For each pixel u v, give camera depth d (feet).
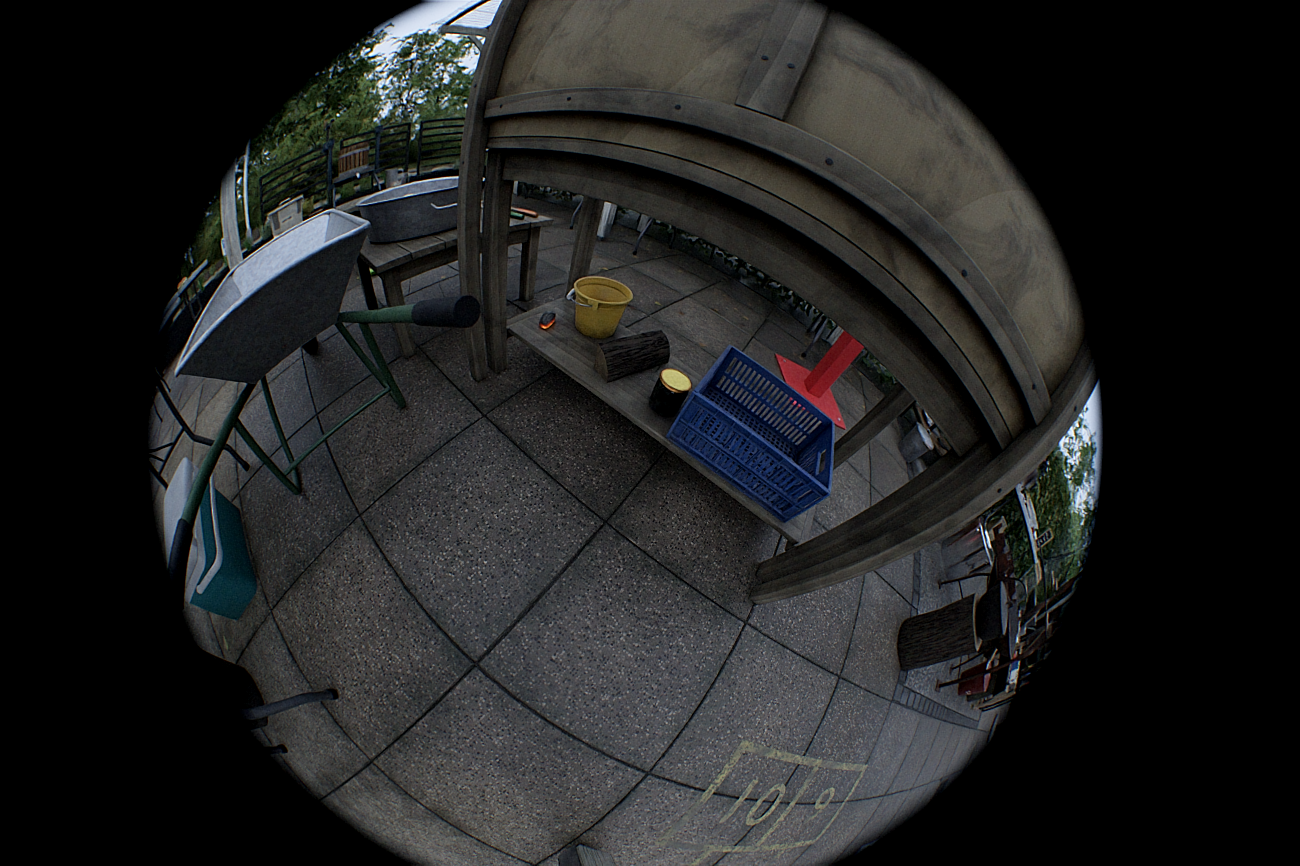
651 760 1.296
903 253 0.587
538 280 4.697
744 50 0.313
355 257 1.209
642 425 2.474
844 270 0.886
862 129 0.356
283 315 0.925
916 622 2.064
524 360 3.400
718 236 1.141
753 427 2.780
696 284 6.369
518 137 1.092
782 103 0.438
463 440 2.575
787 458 1.871
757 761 1.288
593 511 2.540
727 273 7.803
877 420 2.076
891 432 5.267
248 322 0.614
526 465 2.612
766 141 0.596
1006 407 0.469
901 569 2.916
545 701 1.490
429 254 2.341
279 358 1.129
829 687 1.795
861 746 1.194
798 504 2.022
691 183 1.025
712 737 1.471
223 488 0.998
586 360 2.763
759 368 2.528
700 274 6.971
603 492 2.656
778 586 2.028
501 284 2.348
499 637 1.713
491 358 3.010
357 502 1.881
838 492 3.474
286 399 2.037
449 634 1.592
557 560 2.189
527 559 2.128
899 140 0.281
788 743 1.399
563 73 0.671
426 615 1.613
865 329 0.968
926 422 5.024
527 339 2.751
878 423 2.081
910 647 1.876
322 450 1.974
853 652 2.064
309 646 0.942
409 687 1.205
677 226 1.217
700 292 6.099
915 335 0.804
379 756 0.635
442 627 1.605
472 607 1.777
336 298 1.348
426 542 1.942
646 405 2.602
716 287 6.658
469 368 3.114
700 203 1.075
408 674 1.269
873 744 1.161
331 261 1.032
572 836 0.635
